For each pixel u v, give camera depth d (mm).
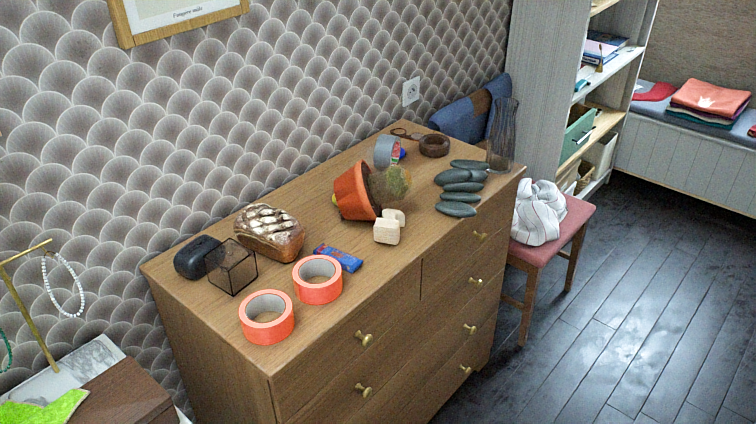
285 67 1426
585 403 2005
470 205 1477
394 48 1731
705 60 2993
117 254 1262
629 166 3067
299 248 1304
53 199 1103
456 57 2021
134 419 1016
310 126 1580
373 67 1690
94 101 1090
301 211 1461
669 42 3069
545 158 2370
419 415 1785
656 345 2212
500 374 2107
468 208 1427
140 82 1147
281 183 1580
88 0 1012
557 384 2069
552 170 2374
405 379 1583
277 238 1246
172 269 1286
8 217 1051
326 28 1482
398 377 1540
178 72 1203
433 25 1839
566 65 2119
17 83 976
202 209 1399
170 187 1301
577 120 2428
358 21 1564
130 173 1209
